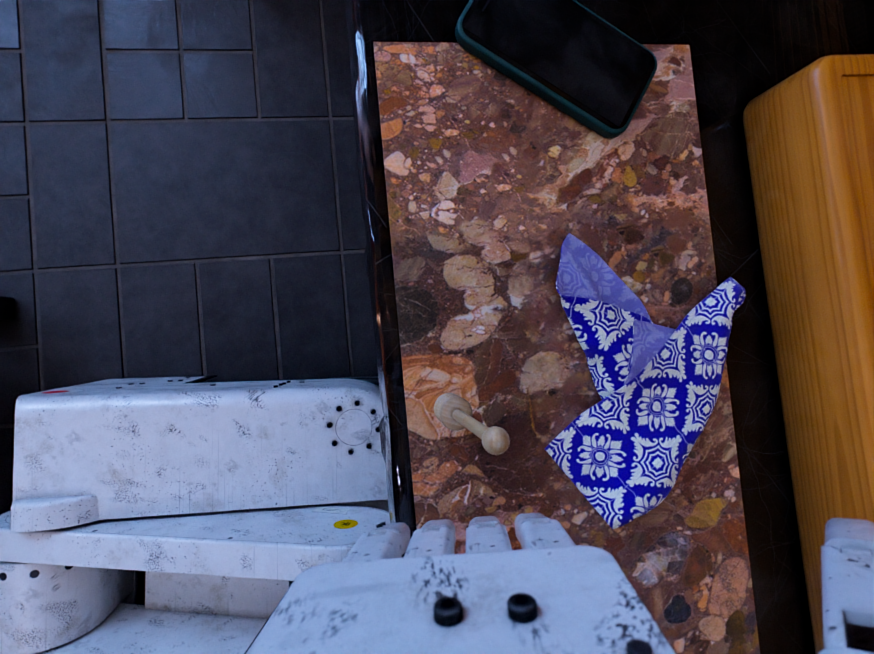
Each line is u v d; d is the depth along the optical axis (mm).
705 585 336
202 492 623
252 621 652
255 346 1005
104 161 978
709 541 338
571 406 327
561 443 323
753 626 340
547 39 326
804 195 316
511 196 329
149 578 690
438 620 95
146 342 972
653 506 322
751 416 353
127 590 720
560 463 323
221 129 1018
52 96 969
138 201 984
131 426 614
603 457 327
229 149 1019
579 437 326
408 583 111
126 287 972
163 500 615
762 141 344
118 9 999
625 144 345
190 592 678
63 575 607
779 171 333
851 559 118
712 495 341
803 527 343
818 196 307
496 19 321
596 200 339
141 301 975
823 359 315
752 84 369
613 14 353
